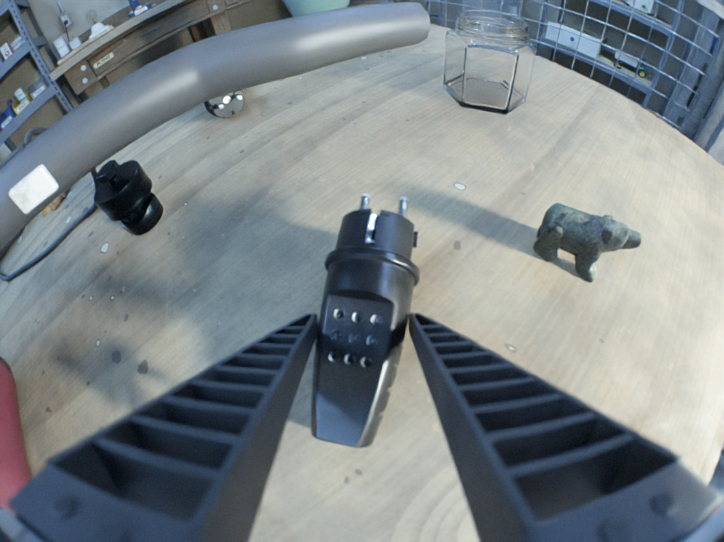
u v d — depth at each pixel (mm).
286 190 201
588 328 128
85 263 194
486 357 85
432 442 112
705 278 126
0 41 579
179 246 187
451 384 68
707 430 80
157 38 1005
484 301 144
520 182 184
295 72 146
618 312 129
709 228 145
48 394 132
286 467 111
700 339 108
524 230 164
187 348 146
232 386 66
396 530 93
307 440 118
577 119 223
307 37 129
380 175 199
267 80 146
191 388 65
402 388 127
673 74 1191
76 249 206
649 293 130
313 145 226
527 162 194
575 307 135
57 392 133
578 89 257
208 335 149
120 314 162
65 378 138
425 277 155
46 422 120
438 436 113
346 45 143
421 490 102
